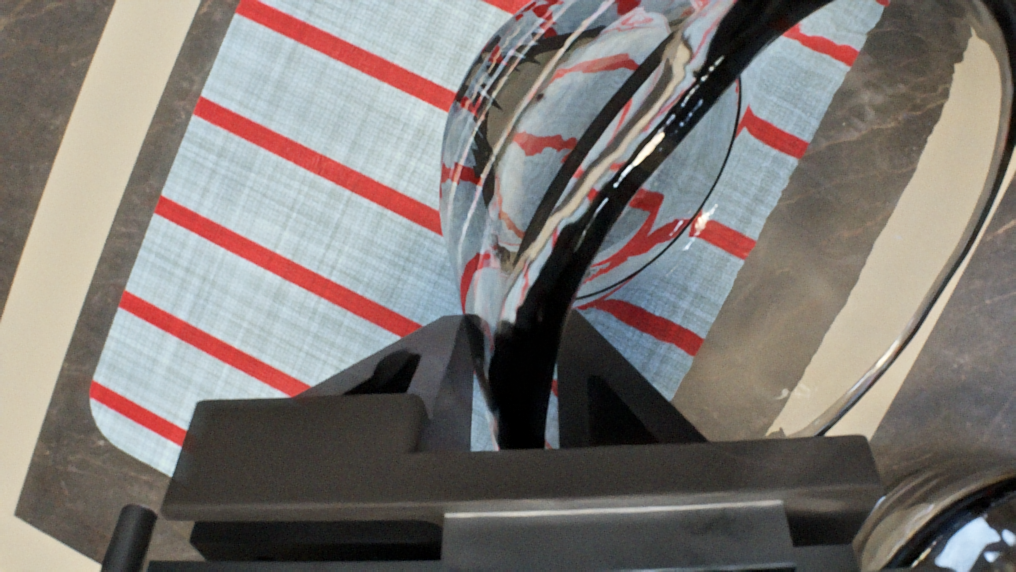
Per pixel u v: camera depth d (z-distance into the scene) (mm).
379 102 286
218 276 300
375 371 119
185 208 297
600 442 143
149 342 306
